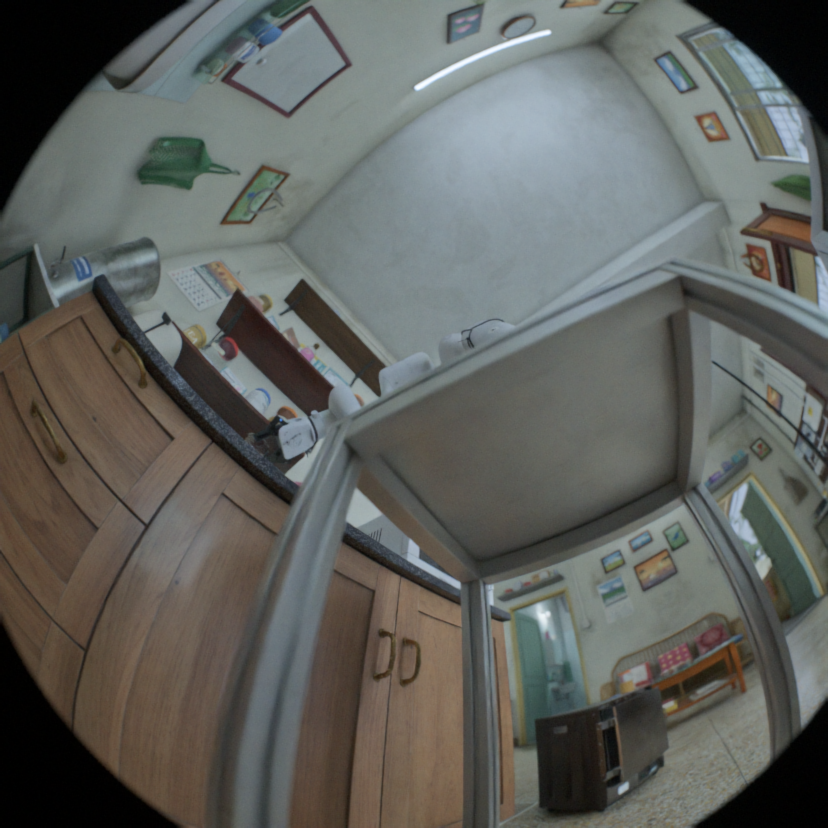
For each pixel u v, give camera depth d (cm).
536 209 185.8
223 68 21.6
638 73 80.3
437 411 28.6
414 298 230.2
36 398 12.8
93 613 11.6
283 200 140.7
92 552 16.1
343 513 25.5
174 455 35.8
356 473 30.2
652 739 35.4
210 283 110.0
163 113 22.7
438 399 27.9
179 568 28.0
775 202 65.7
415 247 207.3
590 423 33.5
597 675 212.0
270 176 105.1
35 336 12.4
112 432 26.8
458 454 36.4
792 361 9.3
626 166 152.0
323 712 29.7
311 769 19.2
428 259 212.5
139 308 69.3
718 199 129.8
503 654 74.8
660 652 182.5
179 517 31.8
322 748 23.8
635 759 29.4
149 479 29.9
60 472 15.4
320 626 41.8
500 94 130.4
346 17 27.3
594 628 260.6
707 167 113.0
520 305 230.4
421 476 38.6
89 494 19.3
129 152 24.0
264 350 112.5
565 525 44.7
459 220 194.8
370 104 99.4
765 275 127.3
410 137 156.5
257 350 112.4
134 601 18.5
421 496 40.7
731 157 78.0
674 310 21.6
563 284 218.0
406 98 111.2
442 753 35.9
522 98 130.6
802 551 108.7
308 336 164.8
